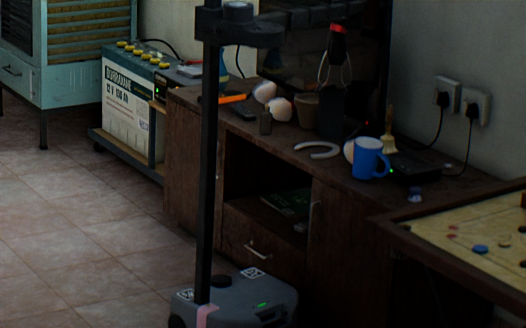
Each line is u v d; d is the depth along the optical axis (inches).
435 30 147.99
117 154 204.03
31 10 212.43
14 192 194.59
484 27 139.56
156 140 196.19
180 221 175.22
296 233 152.12
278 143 152.40
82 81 215.19
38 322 150.48
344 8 143.32
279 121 161.06
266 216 157.88
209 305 141.27
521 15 133.48
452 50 145.30
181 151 173.19
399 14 154.35
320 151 149.19
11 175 202.12
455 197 121.55
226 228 163.36
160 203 189.90
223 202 163.81
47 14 209.74
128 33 218.02
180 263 167.81
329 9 141.52
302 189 166.29
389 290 131.07
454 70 145.23
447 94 144.60
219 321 138.06
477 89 141.49
